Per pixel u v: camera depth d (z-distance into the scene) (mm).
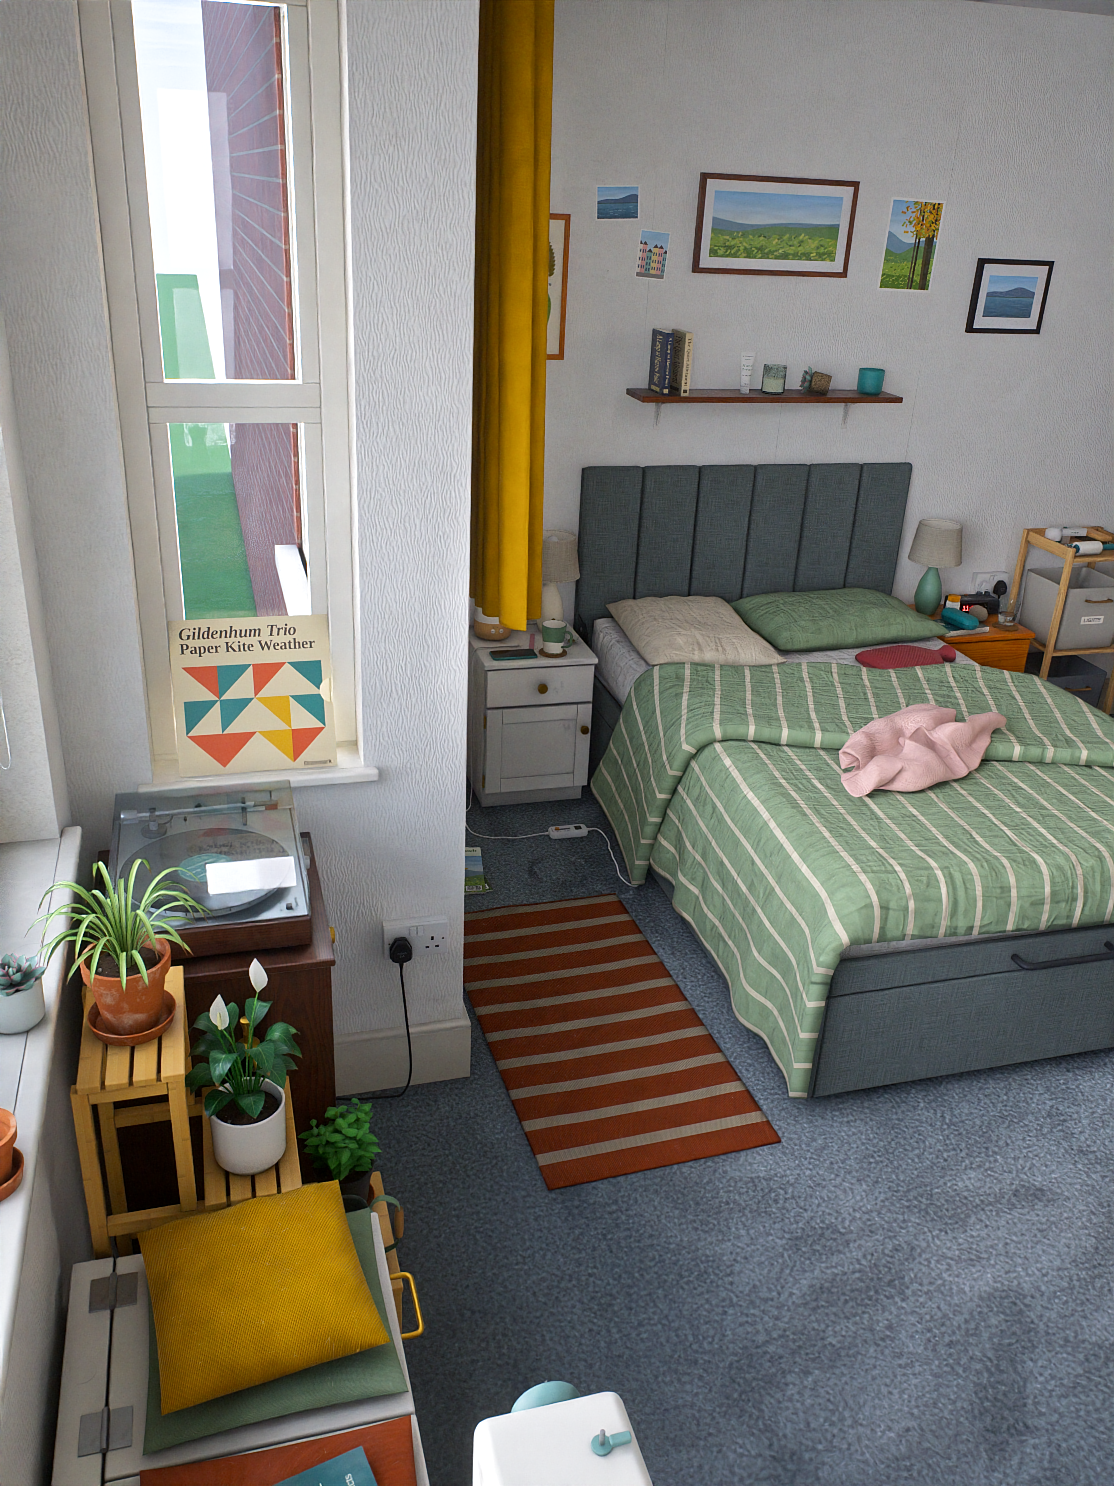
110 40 2001
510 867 3866
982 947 2825
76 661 2301
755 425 4308
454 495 2371
